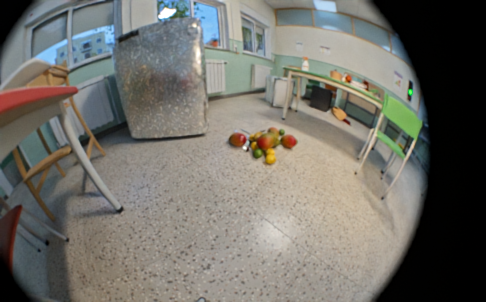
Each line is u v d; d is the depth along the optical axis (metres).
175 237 0.442
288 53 2.434
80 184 0.674
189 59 0.725
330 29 1.021
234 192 0.614
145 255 0.368
